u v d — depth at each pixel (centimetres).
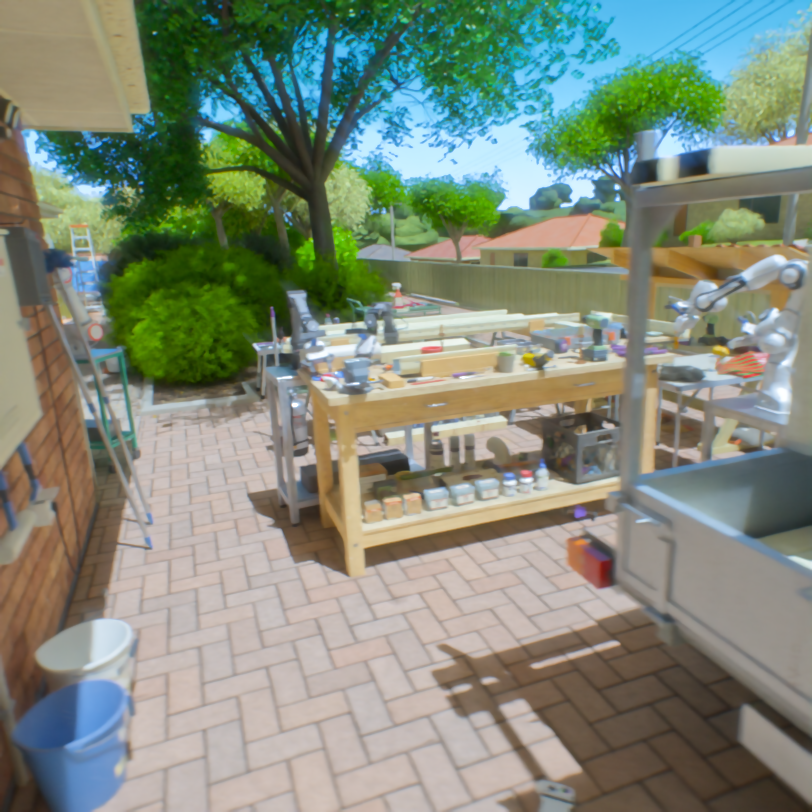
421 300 1532.9
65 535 291.0
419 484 339.2
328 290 788.5
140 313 675.6
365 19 659.6
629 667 225.8
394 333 356.6
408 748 194.4
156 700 220.0
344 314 793.6
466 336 890.3
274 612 267.9
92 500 371.7
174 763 193.3
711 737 194.4
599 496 333.7
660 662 227.7
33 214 321.9
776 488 193.1
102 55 232.8
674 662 227.4
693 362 384.2
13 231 235.5
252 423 549.3
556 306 1029.0
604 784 179.6
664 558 161.8
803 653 128.5
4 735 184.7
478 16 731.5
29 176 326.0
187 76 782.8
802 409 186.2
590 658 231.1
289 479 338.6
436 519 301.7
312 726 204.8
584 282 950.6
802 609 127.3
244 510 371.2
